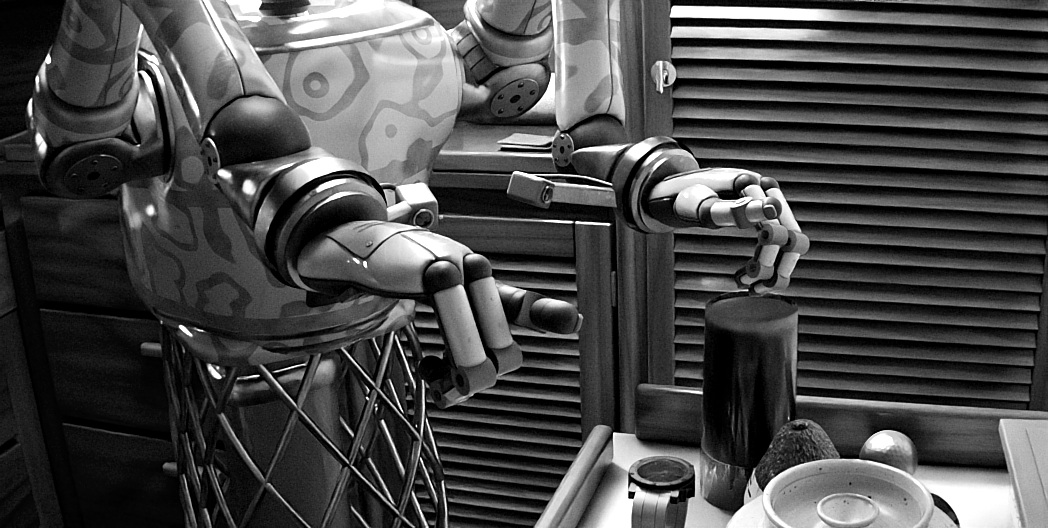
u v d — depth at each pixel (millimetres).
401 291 491
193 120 593
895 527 624
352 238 515
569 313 483
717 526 788
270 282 942
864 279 1454
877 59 1366
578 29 825
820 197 1441
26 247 2068
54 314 2069
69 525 2270
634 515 715
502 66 1001
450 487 1914
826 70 1394
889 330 1468
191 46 601
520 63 1000
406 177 964
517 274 1767
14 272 2098
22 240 2066
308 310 967
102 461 2148
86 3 715
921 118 1375
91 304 2032
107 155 847
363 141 917
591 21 824
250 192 552
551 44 1011
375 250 503
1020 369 1433
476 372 480
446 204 1778
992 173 1373
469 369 480
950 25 1324
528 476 1869
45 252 2029
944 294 1433
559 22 834
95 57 759
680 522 771
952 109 1354
